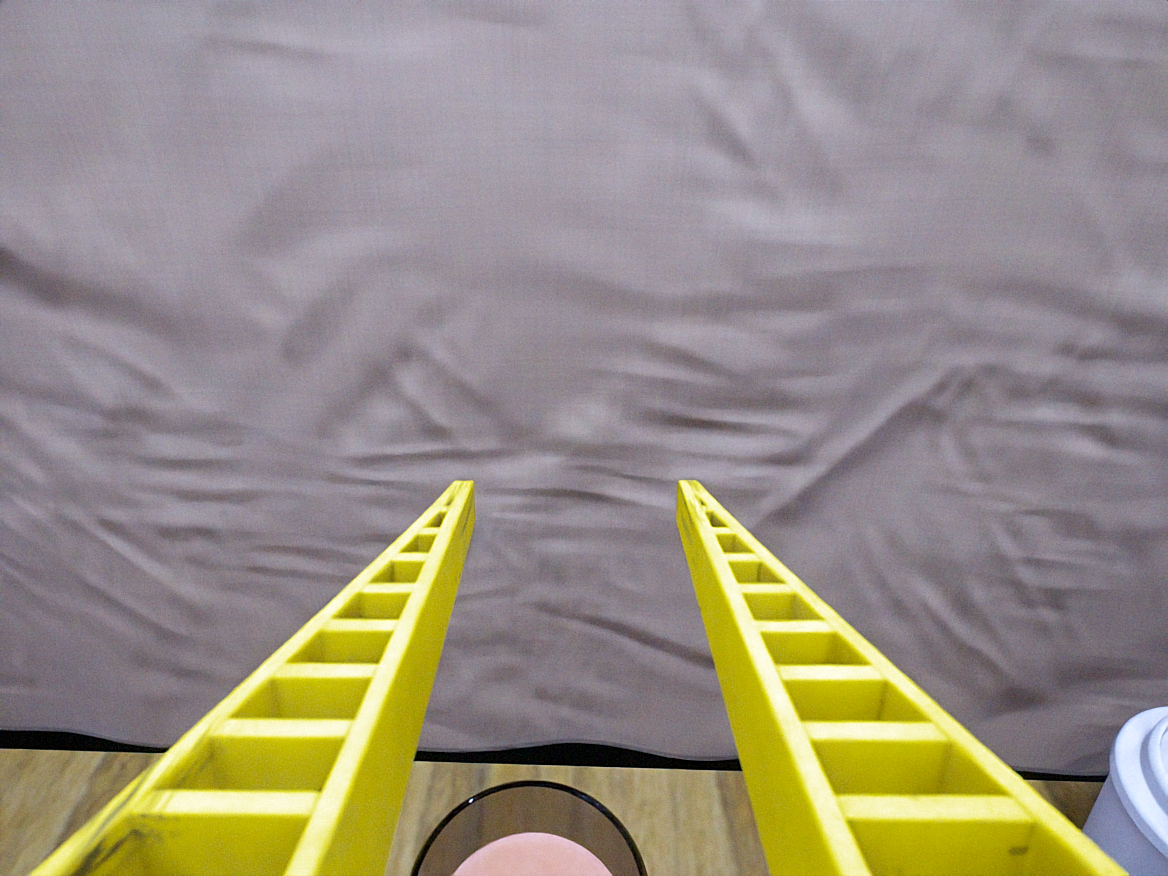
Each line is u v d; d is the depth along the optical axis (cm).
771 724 8.5
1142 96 25.9
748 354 31.7
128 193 29.1
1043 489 35.3
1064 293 30.1
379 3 24.9
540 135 27.6
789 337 31.3
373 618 11.5
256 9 24.8
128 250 30.3
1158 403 32.2
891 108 26.4
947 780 8.1
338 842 7.0
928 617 41.1
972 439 34.5
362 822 7.7
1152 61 25.3
